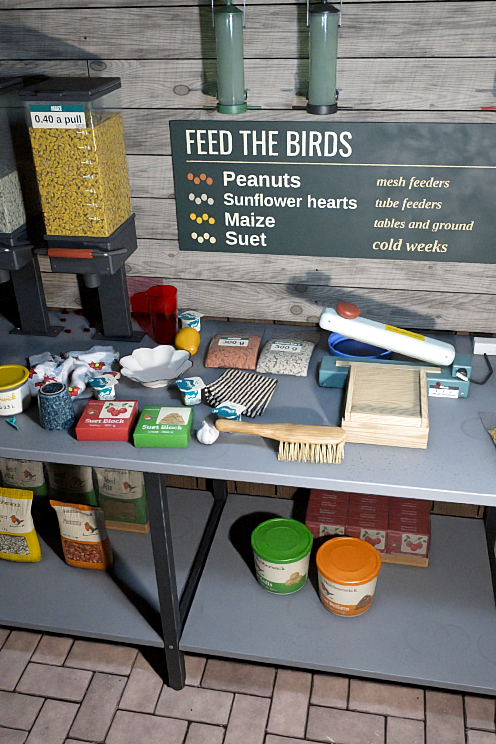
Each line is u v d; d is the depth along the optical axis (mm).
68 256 1749
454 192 1851
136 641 1968
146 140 1943
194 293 2148
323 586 1988
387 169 1854
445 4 1655
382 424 1590
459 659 1874
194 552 2238
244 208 1977
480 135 1771
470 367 1744
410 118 1790
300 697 2015
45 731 1948
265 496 2523
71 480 2292
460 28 1673
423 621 1984
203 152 1921
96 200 1726
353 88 1781
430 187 1856
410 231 1923
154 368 1928
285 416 1729
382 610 2021
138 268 2140
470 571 2139
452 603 2036
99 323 2202
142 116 1913
